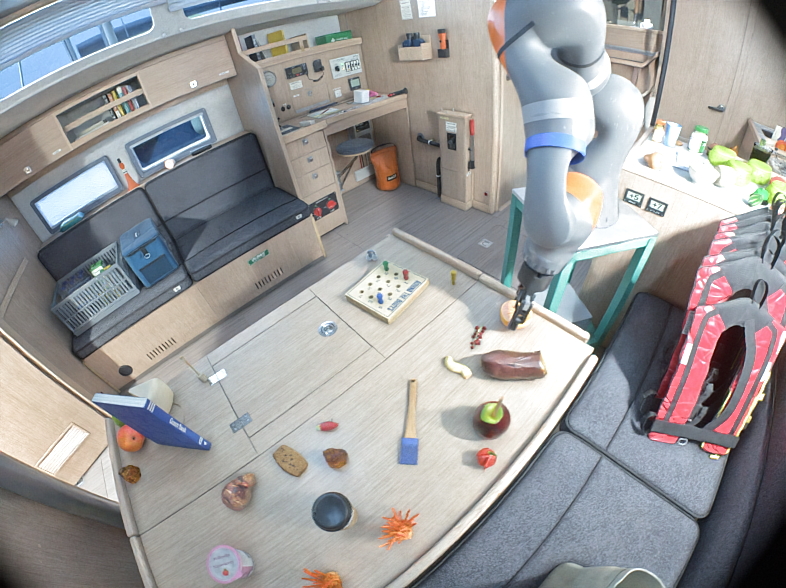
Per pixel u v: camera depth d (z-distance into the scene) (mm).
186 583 397
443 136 2156
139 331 1570
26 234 1358
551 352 663
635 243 807
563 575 451
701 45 1283
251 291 1983
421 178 2734
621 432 696
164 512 505
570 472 660
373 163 2698
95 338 1386
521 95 497
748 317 489
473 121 1920
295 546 455
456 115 1951
